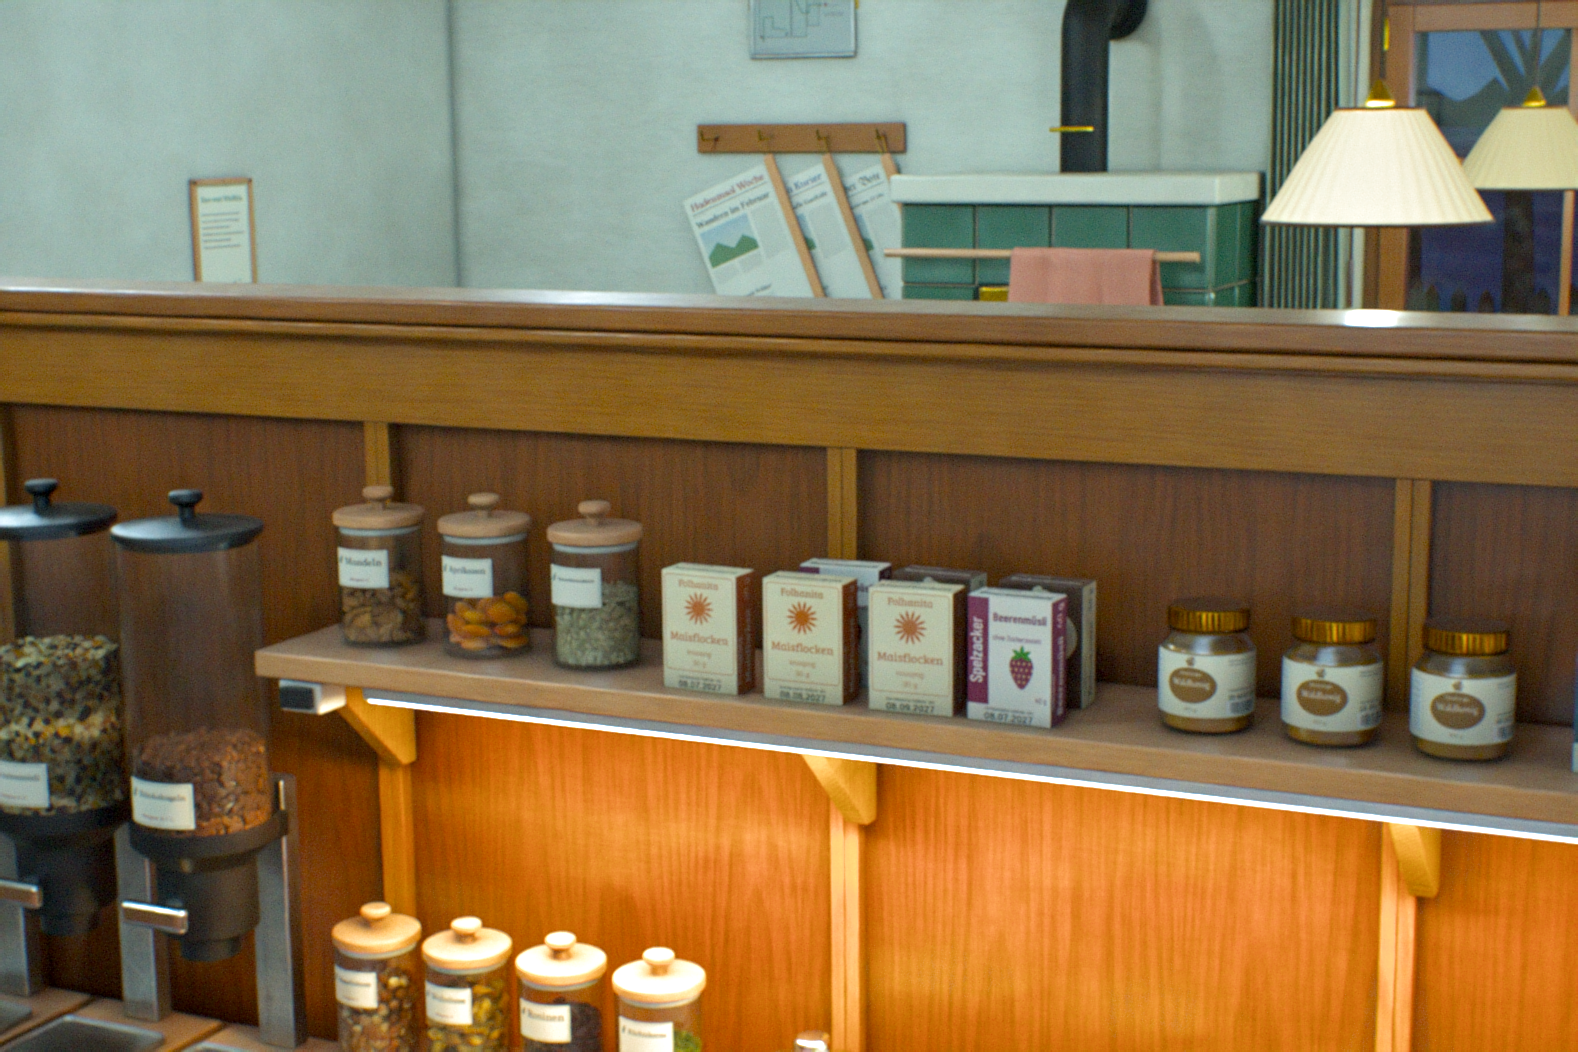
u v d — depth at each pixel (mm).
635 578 2084
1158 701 1917
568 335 2126
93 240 5643
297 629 2358
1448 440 1821
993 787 2055
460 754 2296
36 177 5457
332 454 2304
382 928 2236
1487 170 5121
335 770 2366
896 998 2131
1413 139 3588
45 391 2429
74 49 5542
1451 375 1796
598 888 2252
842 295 6482
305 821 2394
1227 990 1992
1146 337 1892
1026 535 2003
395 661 2088
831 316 2009
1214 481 1924
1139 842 2004
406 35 6759
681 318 2071
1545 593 1824
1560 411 1782
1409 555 1850
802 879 2153
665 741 2192
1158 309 1984
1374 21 5950
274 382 2300
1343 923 1938
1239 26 5960
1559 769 1707
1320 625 1755
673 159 6714
